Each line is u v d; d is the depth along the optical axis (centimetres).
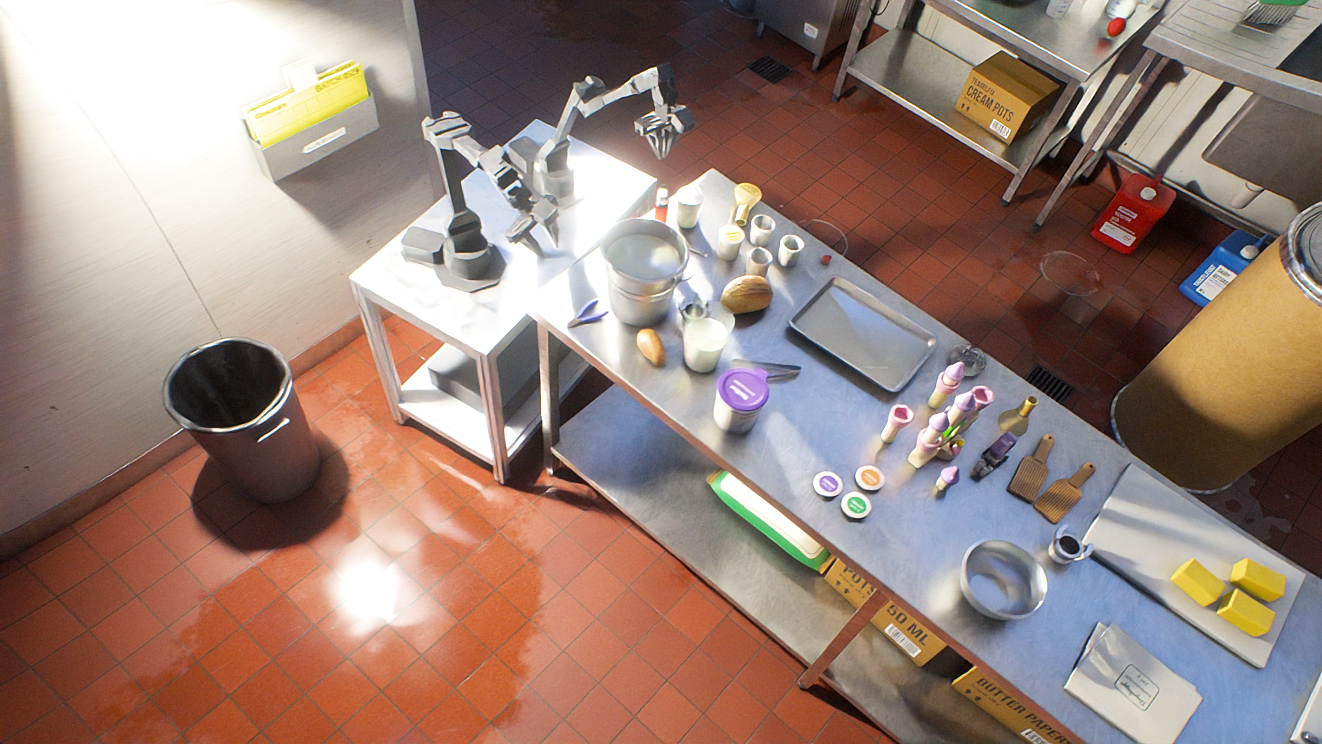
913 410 210.4
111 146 198.0
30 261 201.4
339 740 236.4
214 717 235.1
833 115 406.9
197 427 226.8
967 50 409.0
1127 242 377.8
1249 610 186.1
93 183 200.0
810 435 202.6
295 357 286.8
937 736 238.2
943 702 243.5
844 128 402.9
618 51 411.0
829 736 254.7
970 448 206.7
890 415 196.9
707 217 235.5
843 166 388.6
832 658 231.8
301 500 271.3
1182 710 177.9
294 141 226.0
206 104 207.2
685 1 440.0
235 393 255.8
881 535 191.1
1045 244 379.6
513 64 395.8
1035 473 203.9
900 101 388.7
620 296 203.7
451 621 257.6
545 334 221.1
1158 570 193.7
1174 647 186.3
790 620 250.1
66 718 230.4
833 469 198.5
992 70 372.5
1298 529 316.8
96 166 198.3
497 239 241.6
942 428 187.3
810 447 200.8
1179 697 179.3
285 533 265.0
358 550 265.3
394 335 308.5
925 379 215.9
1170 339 359.5
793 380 210.4
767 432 201.5
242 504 268.0
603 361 205.8
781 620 249.7
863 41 440.5
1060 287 366.7
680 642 263.5
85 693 234.1
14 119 184.9
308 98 222.4
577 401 304.4
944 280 359.4
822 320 221.5
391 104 249.7
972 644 180.4
